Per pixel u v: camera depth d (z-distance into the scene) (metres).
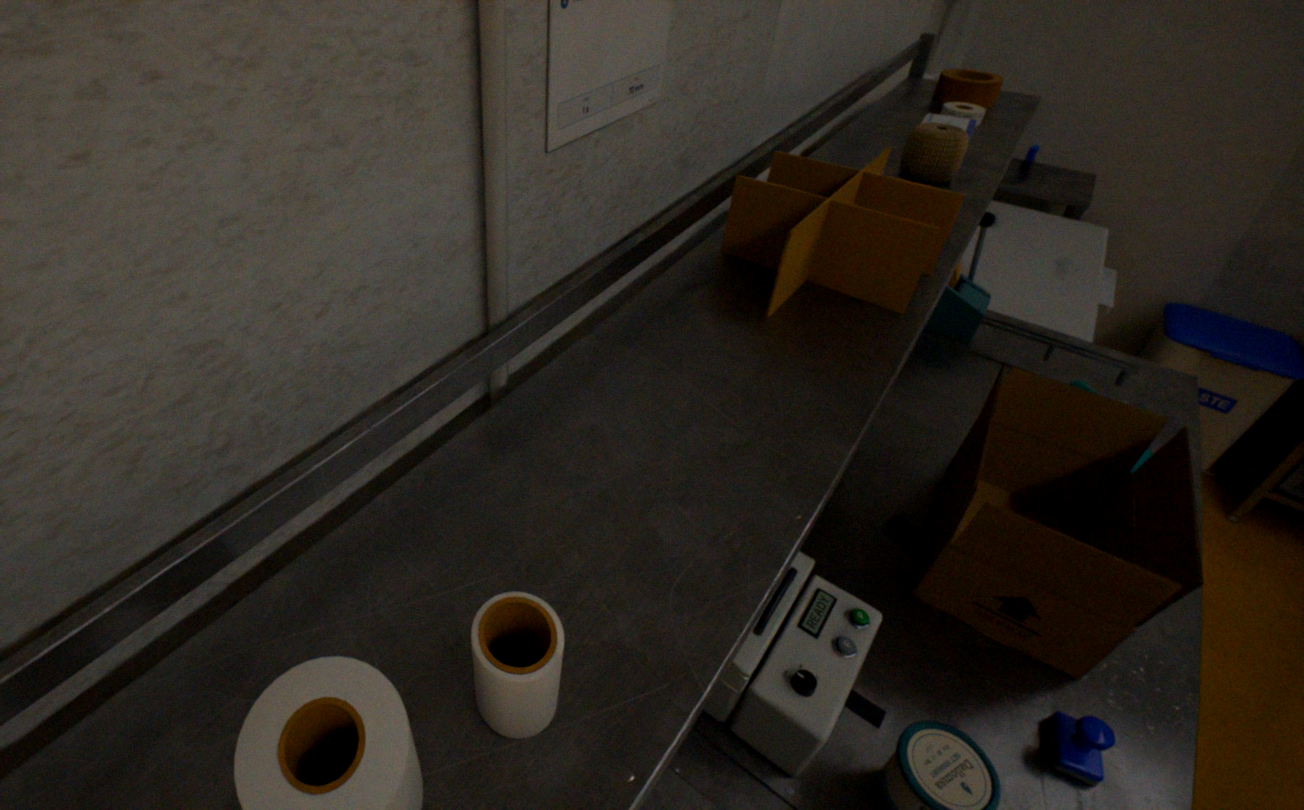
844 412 0.495
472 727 0.325
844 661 0.673
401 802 0.254
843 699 0.642
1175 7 1.654
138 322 0.349
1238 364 1.626
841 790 0.666
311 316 0.440
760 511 0.424
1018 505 0.948
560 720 0.324
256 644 0.371
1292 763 1.217
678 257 0.896
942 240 0.627
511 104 0.507
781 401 0.512
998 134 0.985
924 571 0.826
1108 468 0.854
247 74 0.340
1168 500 0.718
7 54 0.258
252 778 0.251
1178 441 0.761
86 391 0.342
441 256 0.517
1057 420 0.880
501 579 0.397
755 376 0.540
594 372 0.561
